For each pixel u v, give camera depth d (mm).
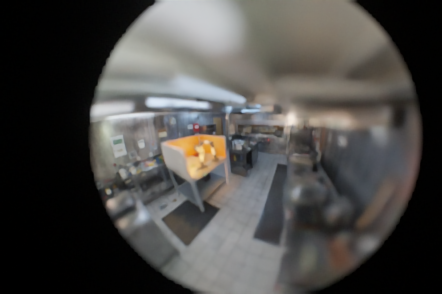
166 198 1776
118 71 323
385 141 487
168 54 436
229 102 2197
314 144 2930
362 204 610
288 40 434
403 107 290
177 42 361
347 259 269
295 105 637
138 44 237
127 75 437
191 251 849
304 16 251
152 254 400
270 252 976
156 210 1364
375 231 315
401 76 249
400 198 231
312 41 405
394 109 380
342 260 280
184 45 405
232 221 1525
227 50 537
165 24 214
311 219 772
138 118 1603
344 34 276
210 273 603
